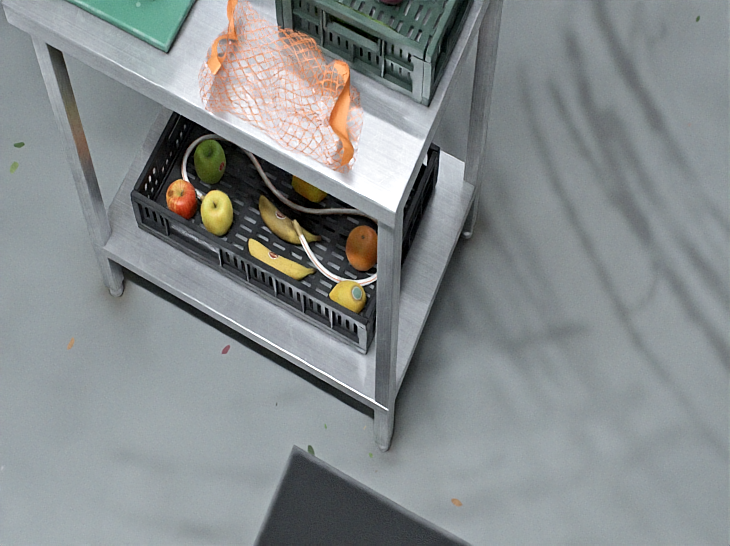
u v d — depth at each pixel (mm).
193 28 2166
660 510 2767
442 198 2854
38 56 2331
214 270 2779
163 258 2792
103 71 2176
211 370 2904
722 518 2760
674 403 2870
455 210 2841
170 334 2941
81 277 3002
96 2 2161
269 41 2155
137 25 2141
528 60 3257
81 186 2636
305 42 2135
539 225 3059
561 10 3322
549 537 2743
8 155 3141
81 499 2778
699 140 3157
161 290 2988
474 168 2820
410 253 2796
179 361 2913
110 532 2748
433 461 2814
